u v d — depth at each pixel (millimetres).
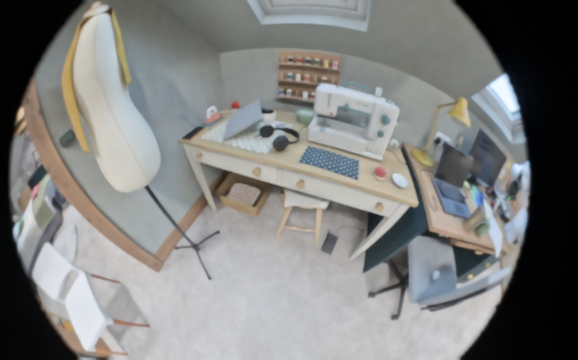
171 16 450
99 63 156
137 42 395
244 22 590
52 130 180
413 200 499
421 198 546
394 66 576
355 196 644
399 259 960
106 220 538
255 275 998
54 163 222
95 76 168
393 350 425
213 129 911
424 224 469
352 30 471
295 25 564
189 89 876
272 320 768
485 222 234
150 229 880
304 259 1073
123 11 191
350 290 868
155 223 918
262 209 1403
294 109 1090
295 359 553
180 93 824
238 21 582
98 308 321
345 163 664
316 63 763
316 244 1141
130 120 340
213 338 652
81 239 968
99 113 245
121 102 298
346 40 562
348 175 609
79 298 285
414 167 662
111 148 307
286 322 755
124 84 292
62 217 1099
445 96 484
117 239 613
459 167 456
